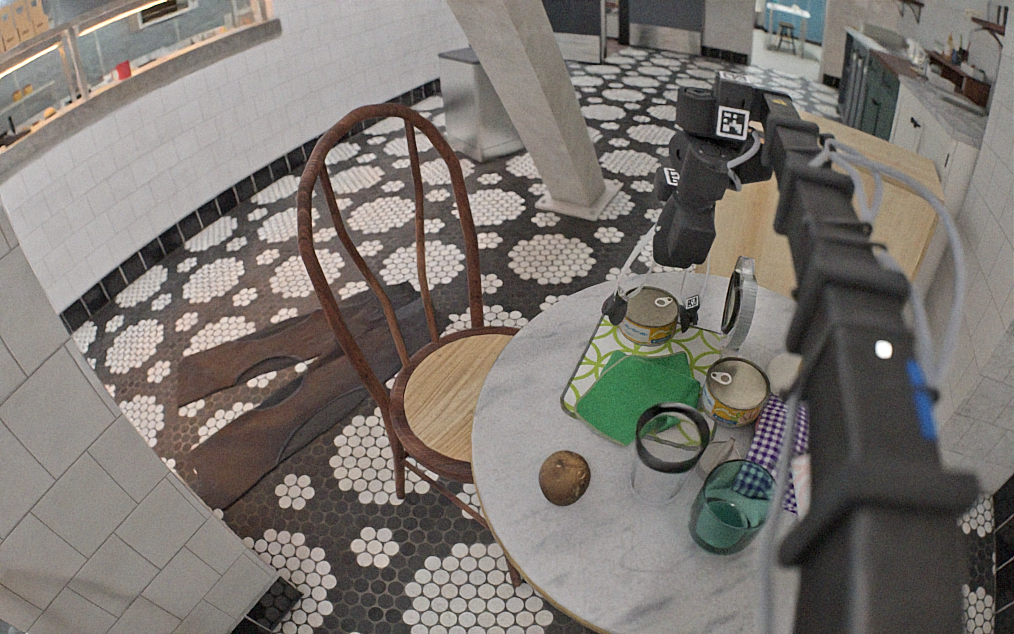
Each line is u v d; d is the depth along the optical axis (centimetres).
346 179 295.4
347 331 86.8
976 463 95.7
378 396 97.2
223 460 138.0
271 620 94.6
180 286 218.8
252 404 158.3
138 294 216.3
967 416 92.3
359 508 127.7
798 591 12.0
